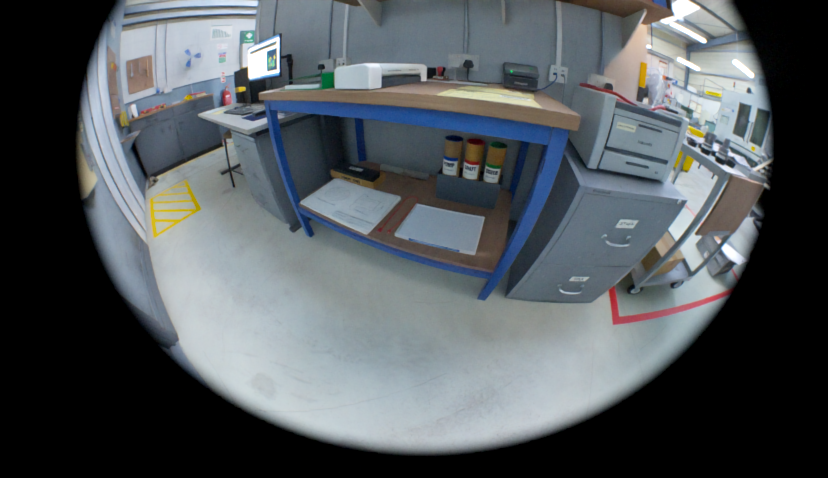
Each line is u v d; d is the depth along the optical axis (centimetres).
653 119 35.3
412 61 109.9
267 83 166.6
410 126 126.1
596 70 75.2
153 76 101.8
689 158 151.4
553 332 46.0
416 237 79.4
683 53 385.2
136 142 80.8
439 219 90.6
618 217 40.1
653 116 34.8
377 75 49.7
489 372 33.8
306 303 60.8
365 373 33.3
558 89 87.6
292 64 138.7
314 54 131.9
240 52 233.5
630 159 42.0
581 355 29.4
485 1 82.4
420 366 38.8
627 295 49.0
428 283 81.4
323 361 34.7
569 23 71.3
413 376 34.1
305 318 52.9
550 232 53.7
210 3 136.7
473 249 71.7
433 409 18.9
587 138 53.0
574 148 66.5
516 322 55.9
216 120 89.3
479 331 54.3
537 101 45.3
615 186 40.3
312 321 52.5
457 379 32.3
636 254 39.7
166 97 132.5
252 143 83.0
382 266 90.3
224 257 68.7
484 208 98.5
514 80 71.9
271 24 137.9
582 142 57.3
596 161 47.7
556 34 76.8
